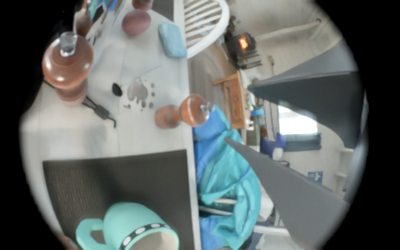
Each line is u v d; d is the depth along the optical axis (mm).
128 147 191
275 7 1620
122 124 186
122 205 131
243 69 3322
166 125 222
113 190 156
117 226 93
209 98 1832
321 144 2034
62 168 100
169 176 248
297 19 1720
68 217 85
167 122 217
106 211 133
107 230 90
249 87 79
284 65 2622
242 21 2374
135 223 101
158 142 240
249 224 278
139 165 200
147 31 229
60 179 94
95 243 63
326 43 1422
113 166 164
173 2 305
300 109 64
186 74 327
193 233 277
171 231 114
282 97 66
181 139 290
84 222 85
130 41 197
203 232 341
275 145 2409
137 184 191
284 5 1451
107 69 165
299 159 2438
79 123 130
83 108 136
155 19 247
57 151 99
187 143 304
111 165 162
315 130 2196
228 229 299
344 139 50
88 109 142
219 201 368
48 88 87
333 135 1792
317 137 2045
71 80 63
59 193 87
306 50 2079
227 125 345
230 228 294
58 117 103
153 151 229
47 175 78
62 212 80
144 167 207
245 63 3189
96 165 143
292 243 1235
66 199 93
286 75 52
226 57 2736
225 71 2532
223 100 2212
